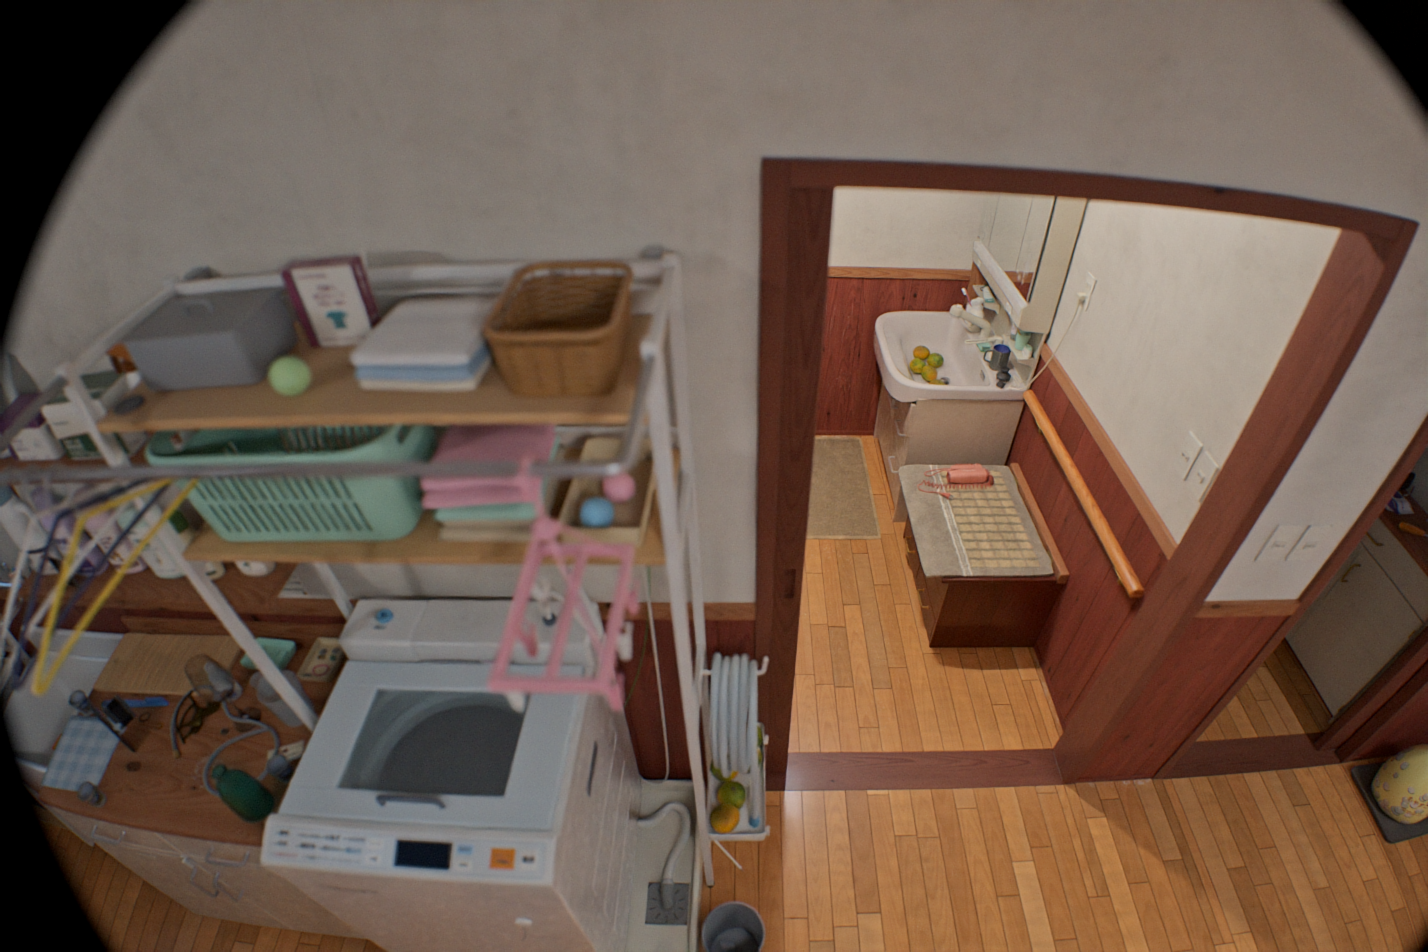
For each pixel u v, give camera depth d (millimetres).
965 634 2710
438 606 1511
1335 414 1270
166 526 1005
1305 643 2619
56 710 1804
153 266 1026
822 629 2831
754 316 1135
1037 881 2079
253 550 1047
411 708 1483
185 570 1063
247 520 1016
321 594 1613
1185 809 2246
